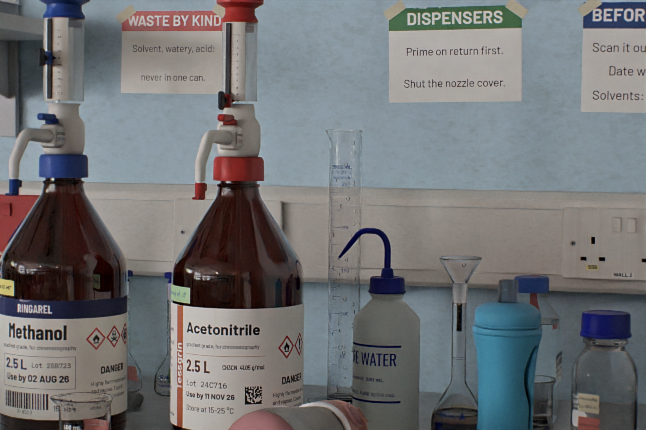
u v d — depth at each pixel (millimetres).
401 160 1890
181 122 1970
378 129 1896
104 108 2000
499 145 1854
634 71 1804
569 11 1823
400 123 1888
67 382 1537
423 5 1873
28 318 1536
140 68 1982
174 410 1521
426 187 1882
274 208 1872
